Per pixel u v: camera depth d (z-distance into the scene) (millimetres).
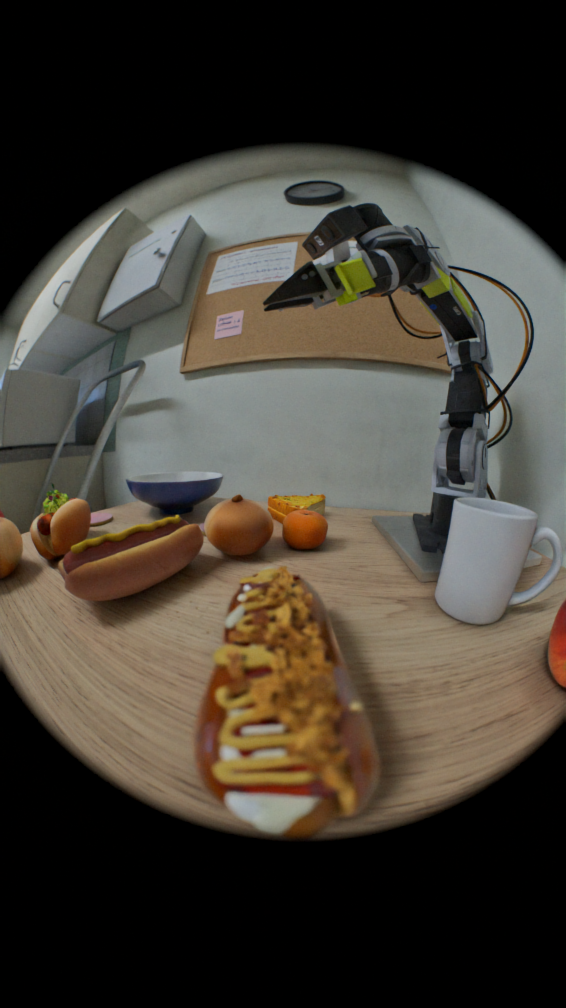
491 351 365
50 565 141
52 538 142
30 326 339
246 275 477
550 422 224
